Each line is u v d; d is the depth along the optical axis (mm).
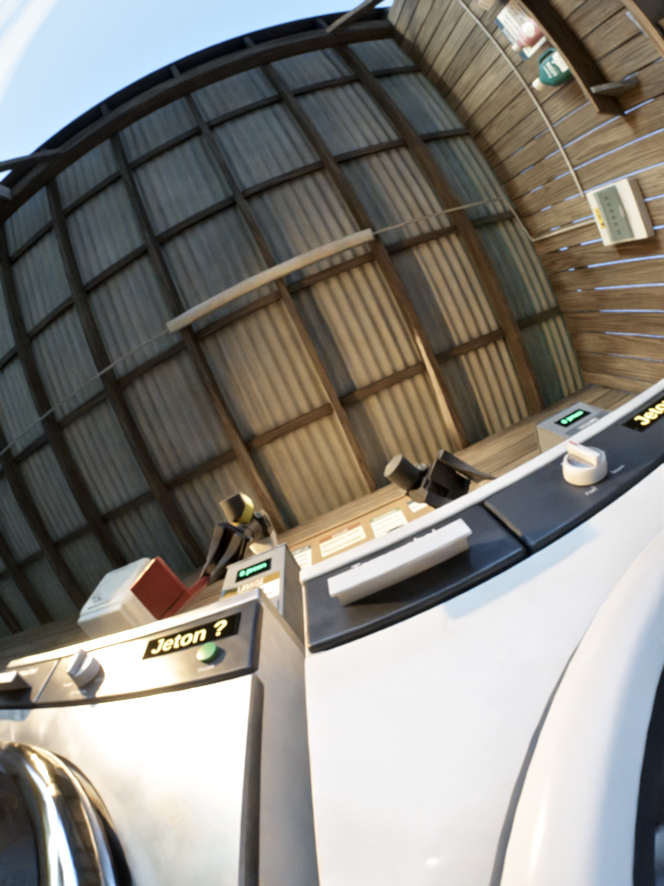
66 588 2034
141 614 1282
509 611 227
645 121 554
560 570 233
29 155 1156
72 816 121
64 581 2029
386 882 89
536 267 1908
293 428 2009
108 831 139
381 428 2079
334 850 115
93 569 2178
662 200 732
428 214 1835
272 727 250
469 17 783
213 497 2102
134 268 1827
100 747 224
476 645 216
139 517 2128
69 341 1884
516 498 334
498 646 206
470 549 304
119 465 2050
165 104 1432
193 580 1796
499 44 818
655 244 895
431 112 1659
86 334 1732
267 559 602
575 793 74
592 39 437
